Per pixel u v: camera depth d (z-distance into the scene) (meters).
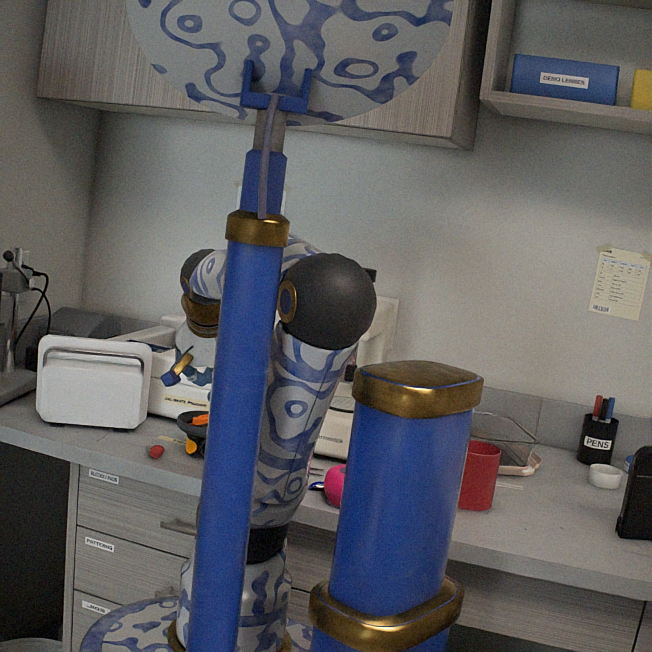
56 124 1.890
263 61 0.732
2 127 1.709
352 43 0.715
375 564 0.808
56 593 2.184
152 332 1.798
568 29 1.691
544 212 1.765
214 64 0.738
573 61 1.519
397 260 1.873
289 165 1.922
